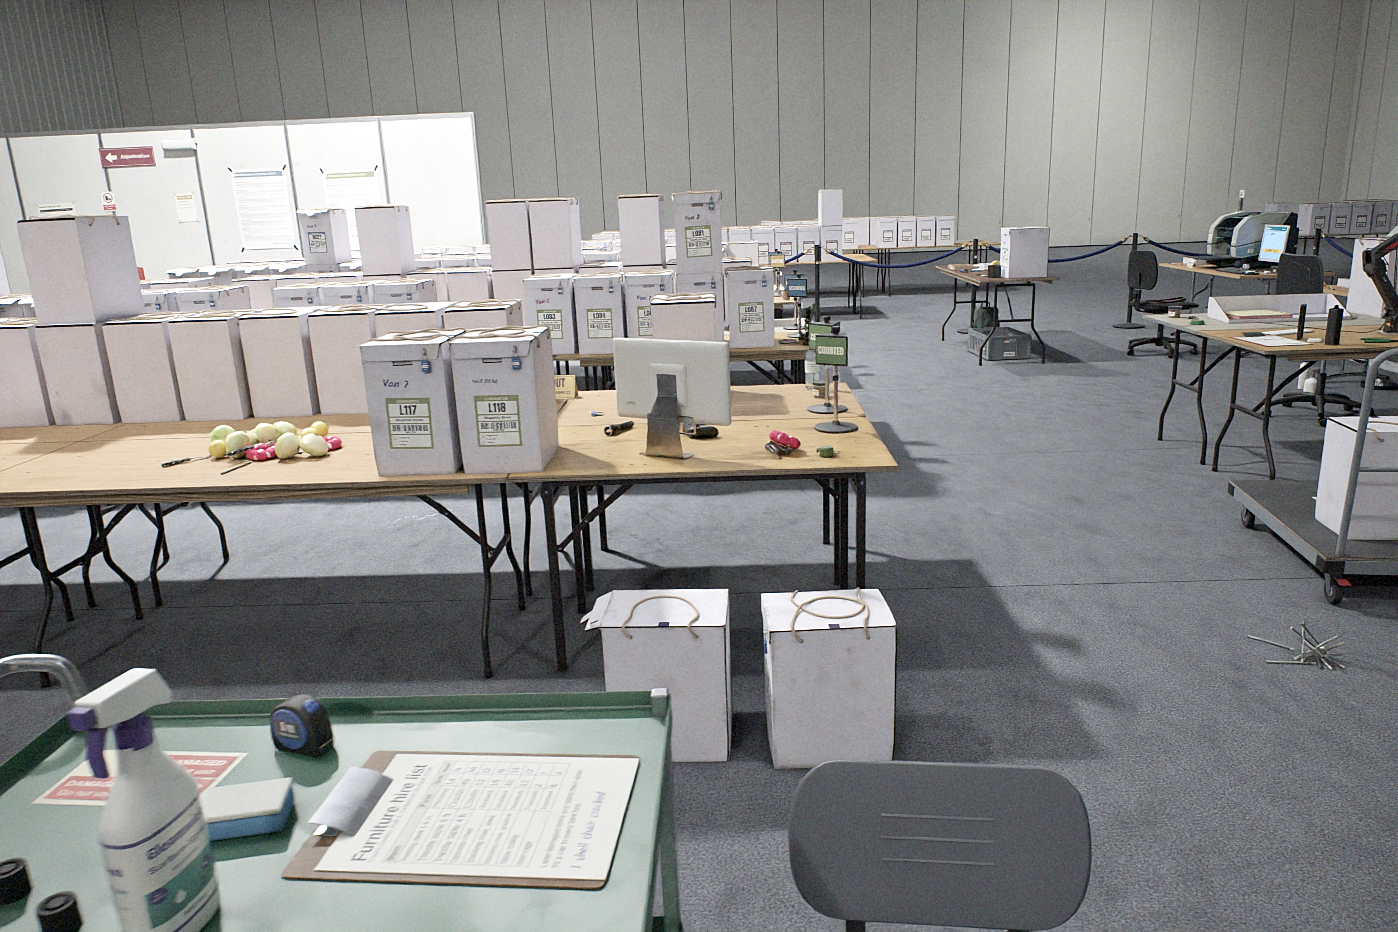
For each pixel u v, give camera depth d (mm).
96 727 803
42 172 10467
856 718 2653
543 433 3098
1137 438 5990
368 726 1246
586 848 987
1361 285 5484
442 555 4442
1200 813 2430
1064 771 2627
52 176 10476
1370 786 2508
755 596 3855
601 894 928
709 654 2649
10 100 20088
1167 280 15283
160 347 3957
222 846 1019
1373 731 2754
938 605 3705
